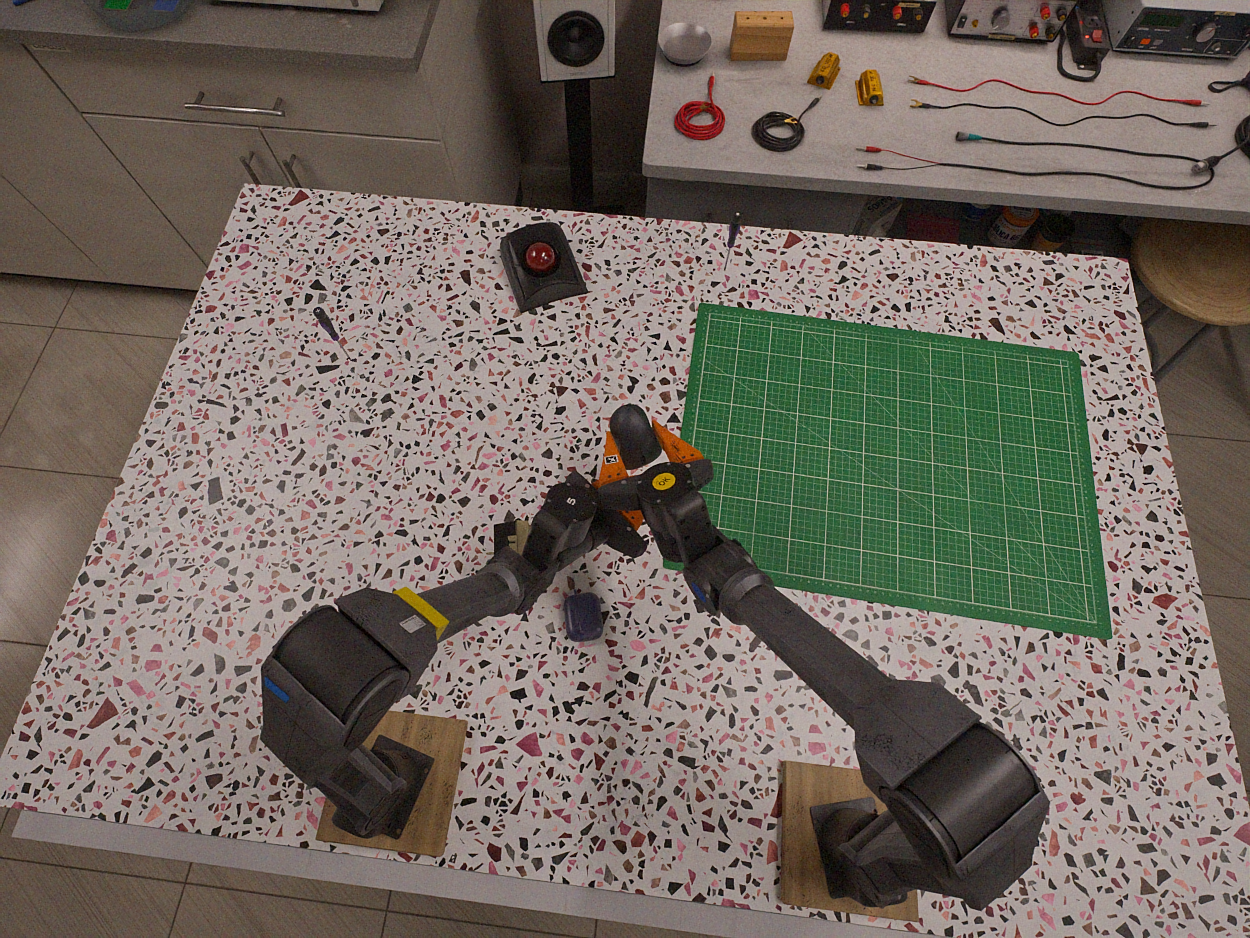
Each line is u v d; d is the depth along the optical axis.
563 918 1.466
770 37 1.294
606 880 0.800
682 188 1.315
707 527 0.676
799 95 1.301
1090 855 0.806
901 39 1.359
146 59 1.298
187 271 1.921
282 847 0.818
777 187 1.286
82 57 1.310
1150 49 1.326
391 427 1.032
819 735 0.859
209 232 1.750
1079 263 1.140
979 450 1.006
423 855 0.811
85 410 1.955
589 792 0.836
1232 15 1.251
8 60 1.334
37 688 0.889
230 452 1.018
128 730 0.868
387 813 0.722
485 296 1.124
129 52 1.288
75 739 0.864
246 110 1.330
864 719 0.486
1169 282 1.466
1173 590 0.927
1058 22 1.309
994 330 1.091
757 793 0.834
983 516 0.967
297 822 0.826
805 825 0.805
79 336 2.053
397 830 0.806
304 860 0.813
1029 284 1.125
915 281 1.129
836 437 1.016
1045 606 0.917
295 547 0.960
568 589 0.934
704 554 0.677
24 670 1.676
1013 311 1.104
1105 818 0.821
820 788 0.820
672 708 0.873
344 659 0.480
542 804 0.831
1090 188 1.206
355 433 1.028
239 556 0.956
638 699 0.878
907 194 1.232
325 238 1.174
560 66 1.492
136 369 2.006
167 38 1.229
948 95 1.298
